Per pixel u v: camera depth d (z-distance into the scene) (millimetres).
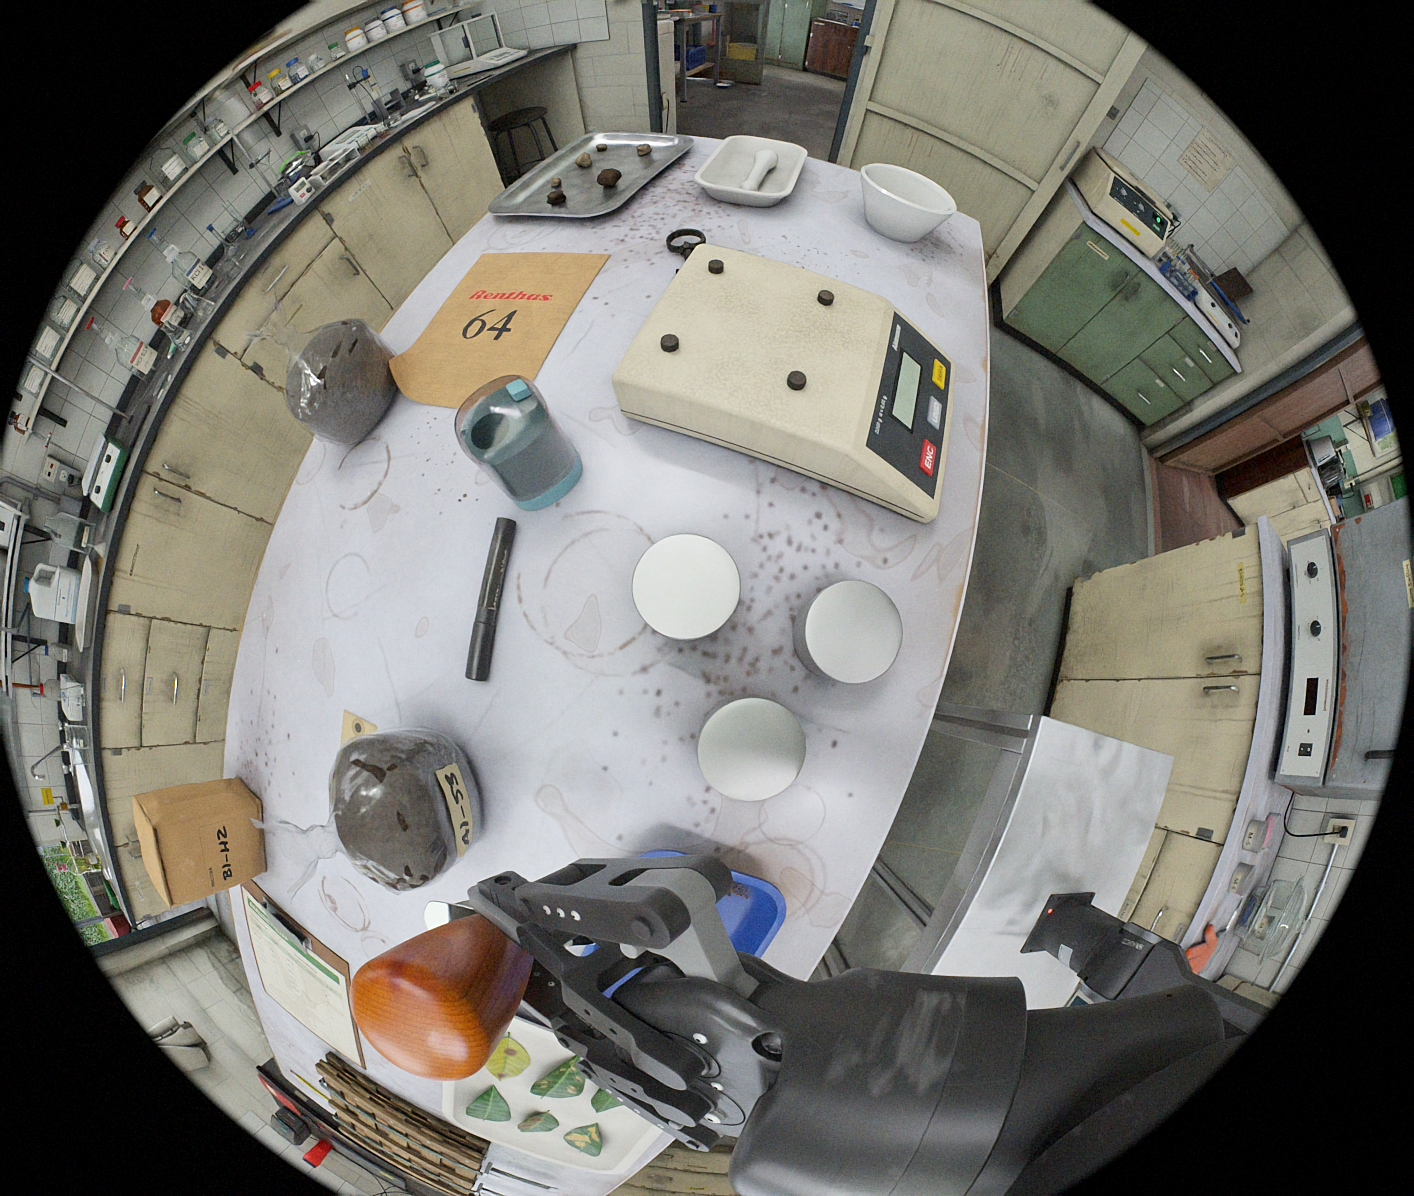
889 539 346
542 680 325
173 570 599
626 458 355
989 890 283
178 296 443
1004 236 1152
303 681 318
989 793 344
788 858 302
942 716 501
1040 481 1331
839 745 318
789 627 333
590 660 328
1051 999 244
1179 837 432
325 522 346
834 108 1943
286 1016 212
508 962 87
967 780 1154
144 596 496
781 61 2154
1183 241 571
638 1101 71
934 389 324
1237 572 476
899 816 1138
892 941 1055
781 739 273
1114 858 280
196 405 532
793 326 300
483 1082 231
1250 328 494
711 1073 57
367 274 903
